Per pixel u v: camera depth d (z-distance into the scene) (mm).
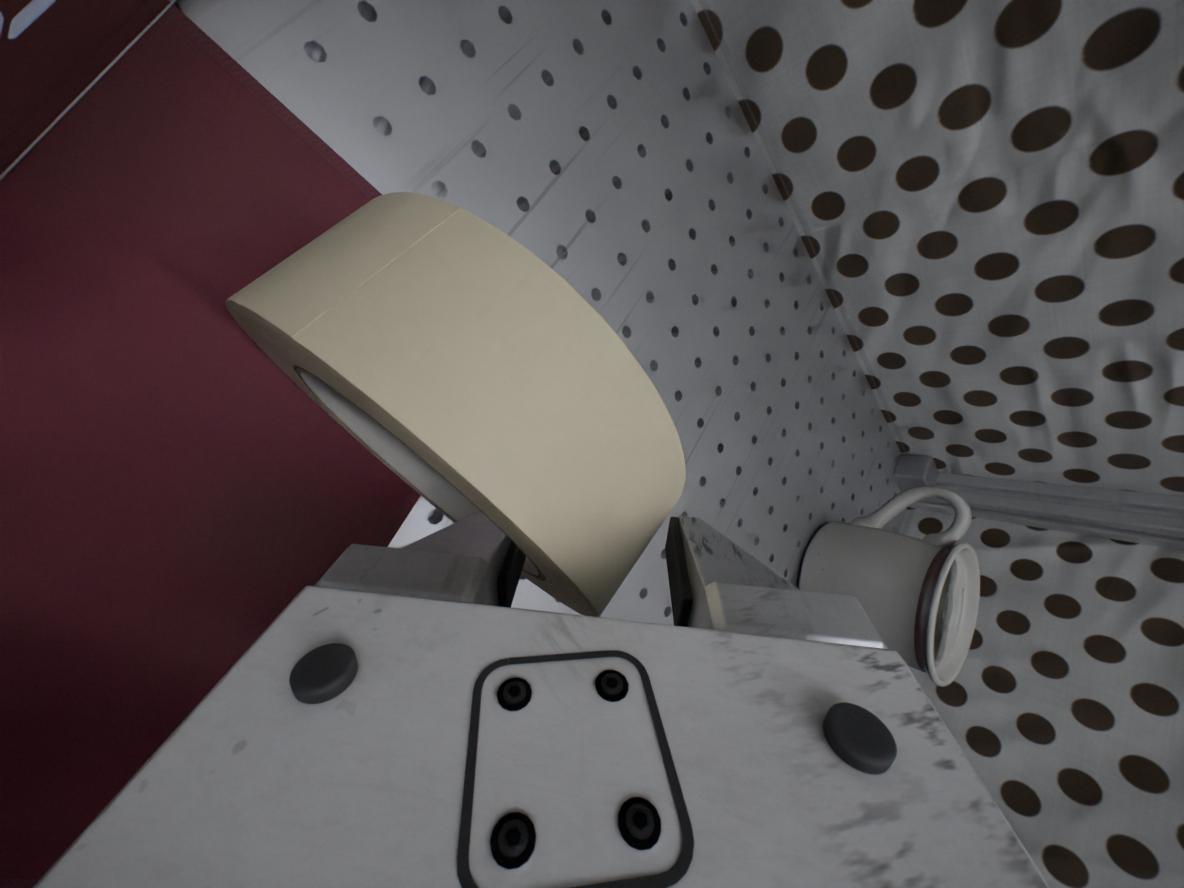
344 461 155
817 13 216
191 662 135
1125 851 269
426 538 88
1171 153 193
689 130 244
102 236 118
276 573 146
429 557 74
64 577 119
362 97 153
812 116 252
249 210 135
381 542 164
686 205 247
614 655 50
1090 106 194
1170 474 315
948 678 302
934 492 319
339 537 156
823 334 343
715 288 267
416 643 50
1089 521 351
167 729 133
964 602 330
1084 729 307
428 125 166
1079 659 327
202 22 129
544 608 212
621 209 221
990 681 350
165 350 127
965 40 198
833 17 214
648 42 223
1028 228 242
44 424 115
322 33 145
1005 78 201
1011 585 377
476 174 178
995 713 338
